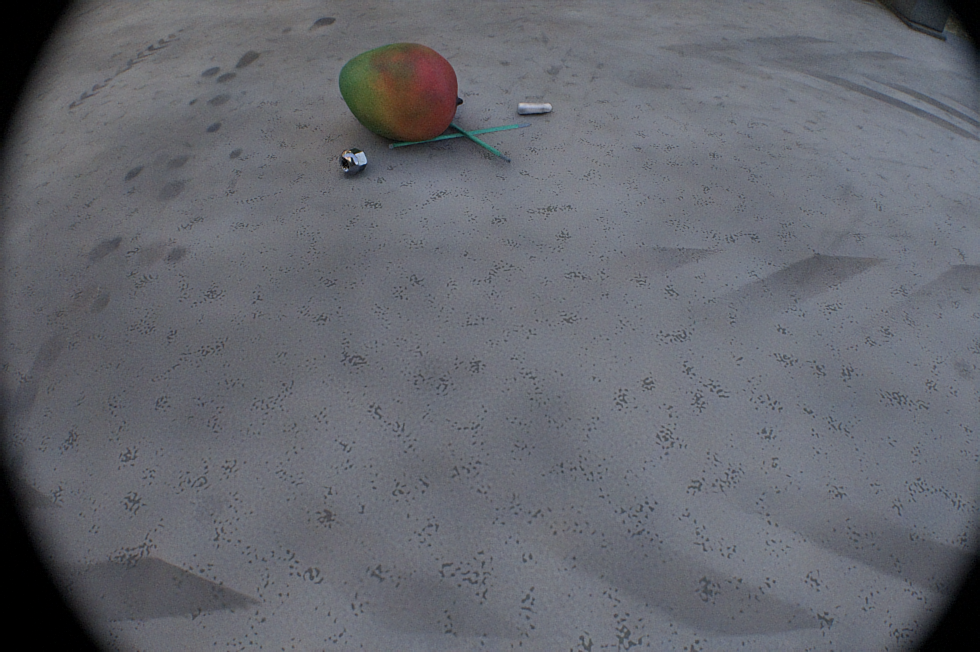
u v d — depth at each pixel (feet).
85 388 0.956
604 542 0.790
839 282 1.185
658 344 1.055
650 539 0.793
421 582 0.747
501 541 0.791
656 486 0.852
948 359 1.027
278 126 1.650
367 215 1.330
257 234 1.278
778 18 2.527
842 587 0.727
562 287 1.162
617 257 1.231
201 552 0.759
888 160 1.583
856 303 1.139
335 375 0.996
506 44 2.113
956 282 1.194
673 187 1.428
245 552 0.764
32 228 1.316
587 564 0.768
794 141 1.629
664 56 2.065
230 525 0.792
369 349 1.040
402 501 0.832
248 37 2.243
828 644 0.670
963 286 1.185
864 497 0.827
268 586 0.732
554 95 1.794
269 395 0.962
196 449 0.881
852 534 0.784
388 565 0.763
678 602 0.727
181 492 0.825
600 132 1.624
